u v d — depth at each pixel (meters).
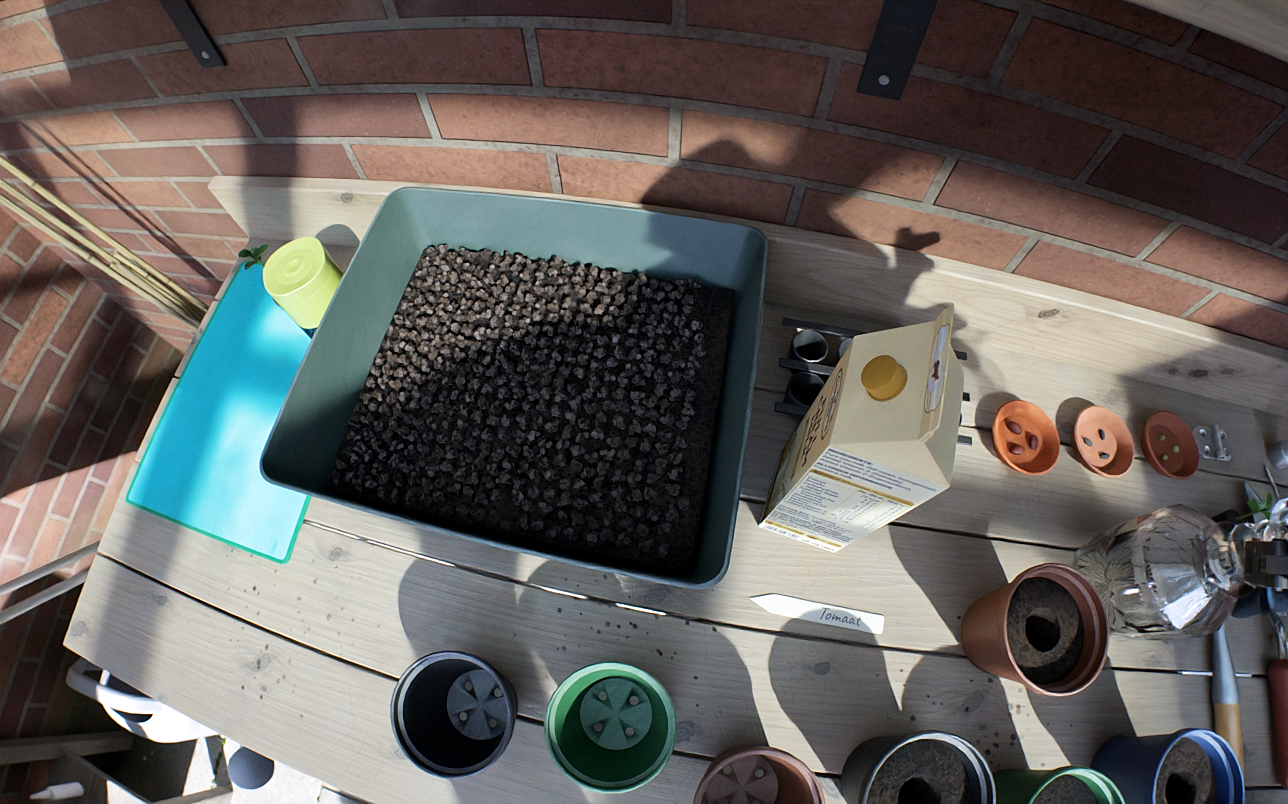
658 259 0.520
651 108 0.412
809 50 0.337
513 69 0.400
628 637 0.442
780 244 0.488
